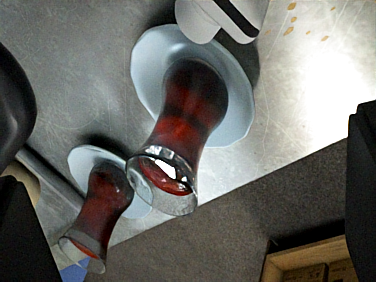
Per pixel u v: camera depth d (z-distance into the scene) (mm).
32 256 94
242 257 2538
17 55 422
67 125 469
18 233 89
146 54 335
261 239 2333
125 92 395
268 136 360
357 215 91
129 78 380
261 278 2166
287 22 284
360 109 87
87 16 351
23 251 91
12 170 539
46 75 424
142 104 396
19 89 215
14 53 421
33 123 233
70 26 366
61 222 647
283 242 2247
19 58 423
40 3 362
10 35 406
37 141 517
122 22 340
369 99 298
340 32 274
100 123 442
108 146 461
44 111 468
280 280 2206
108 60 376
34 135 511
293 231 2170
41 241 100
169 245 2804
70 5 350
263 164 386
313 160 1789
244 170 402
